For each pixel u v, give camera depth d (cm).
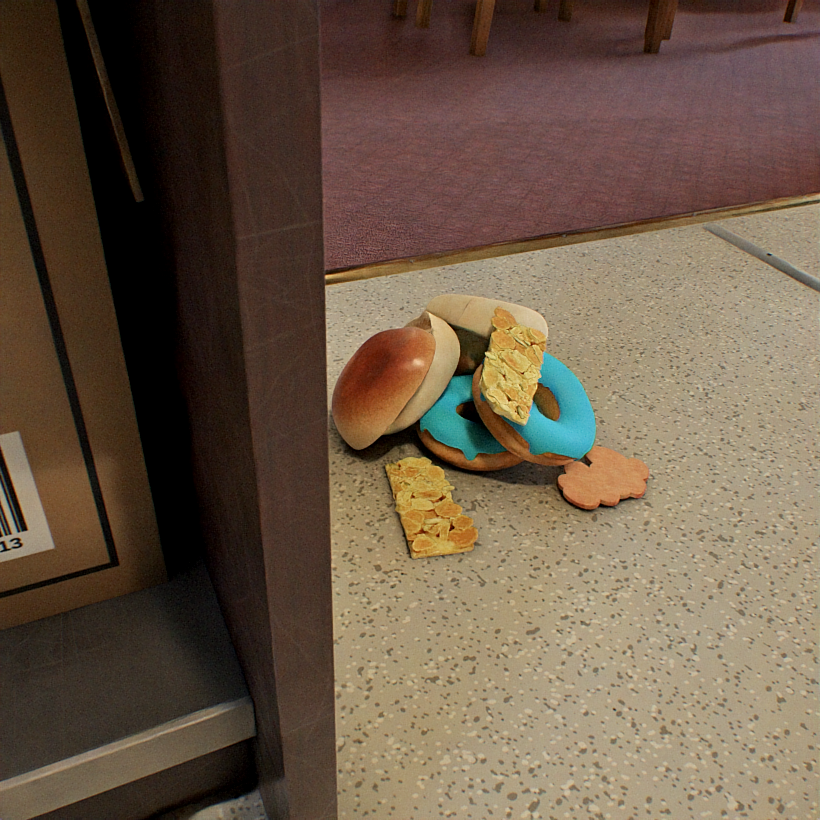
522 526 53.6
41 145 23.5
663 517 54.9
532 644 45.7
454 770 39.3
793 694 43.6
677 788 38.9
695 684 43.9
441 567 50.3
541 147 122.0
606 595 49.0
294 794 27.9
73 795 29.1
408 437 61.1
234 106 14.1
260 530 20.3
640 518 54.7
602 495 55.5
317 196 15.8
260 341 17.0
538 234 94.5
